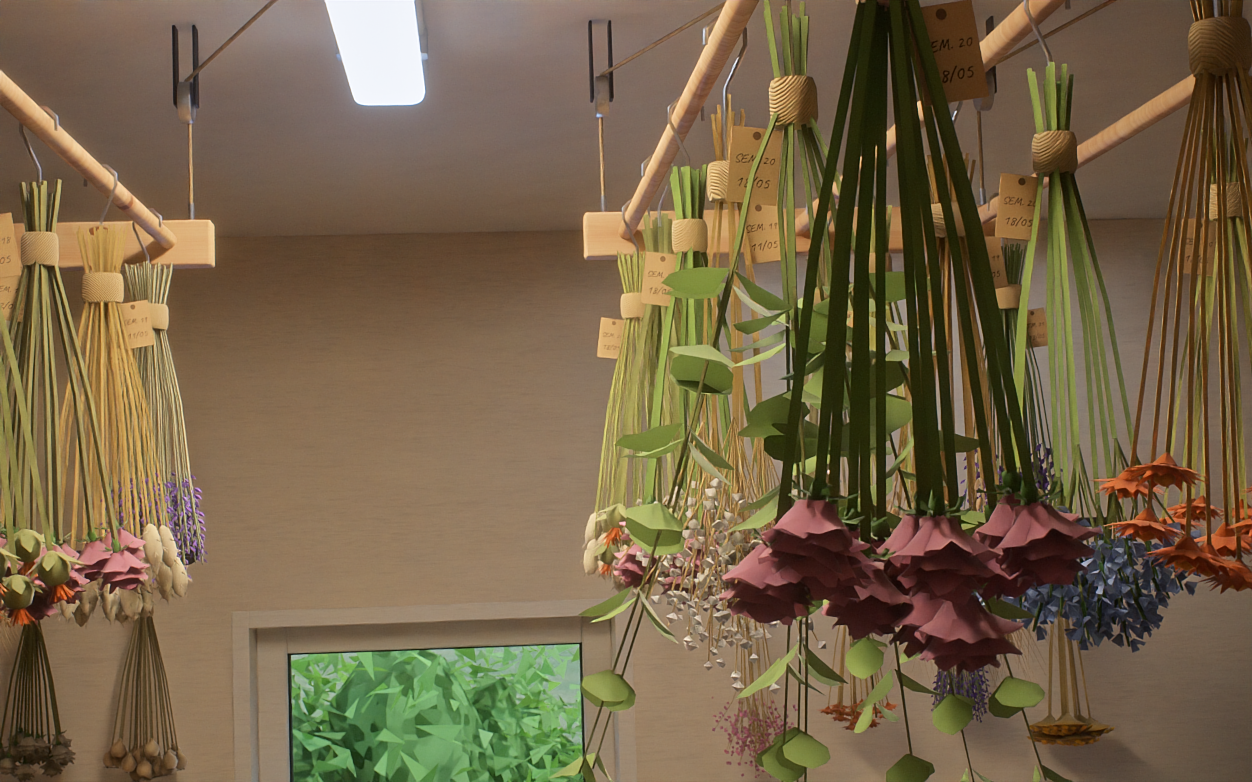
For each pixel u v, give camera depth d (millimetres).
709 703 3112
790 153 867
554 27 1852
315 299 3110
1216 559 788
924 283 635
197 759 3042
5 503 1036
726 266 3167
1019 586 681
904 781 827
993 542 649
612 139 2408
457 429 3112
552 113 2243
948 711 902
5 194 2657
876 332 703
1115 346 1026
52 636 3038
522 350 3130
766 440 892
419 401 3111
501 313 3132
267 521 3078
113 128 2248
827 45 1959
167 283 1673
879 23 674
